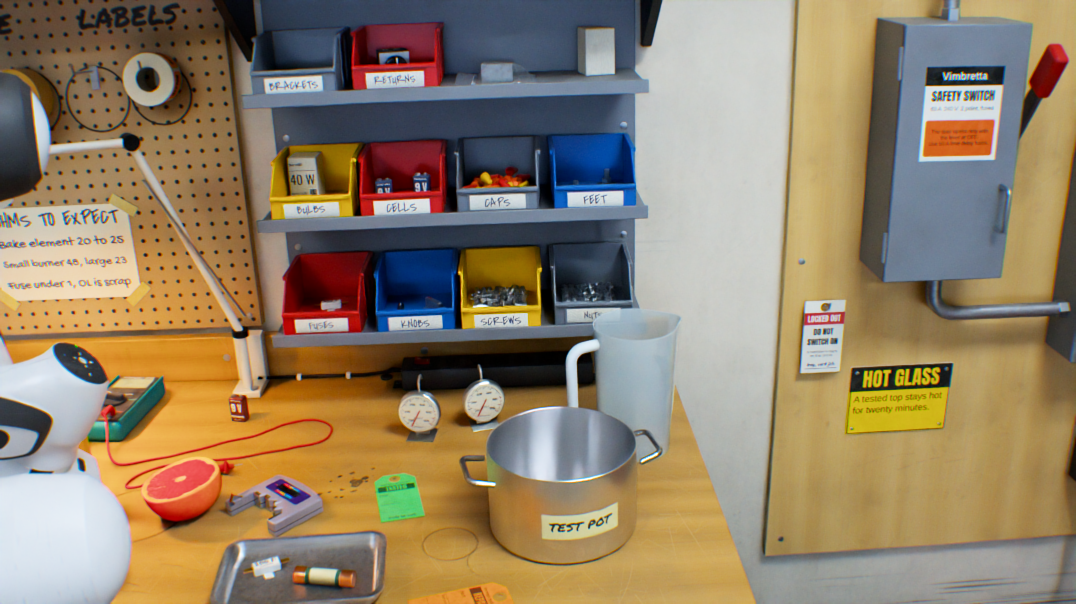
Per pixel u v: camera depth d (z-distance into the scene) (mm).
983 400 1813
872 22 1567
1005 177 1533
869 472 1859
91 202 1629
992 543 1950
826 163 1647
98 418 1523
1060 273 1708
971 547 1951
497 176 1568
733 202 1686
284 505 1306
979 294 1738
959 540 1921
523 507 1184
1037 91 1469
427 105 1601
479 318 1531
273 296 1722
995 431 1837
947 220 1556
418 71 1406
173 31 1537
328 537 1235
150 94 1517
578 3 1551
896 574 1968
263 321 1727
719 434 1841
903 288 1729
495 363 1679
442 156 1495
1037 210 1685
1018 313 1683
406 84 1411
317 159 1556
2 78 723
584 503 1170
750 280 1736
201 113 1584
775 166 1666
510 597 1143
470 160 1620
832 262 1708
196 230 1652
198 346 1714
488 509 1325
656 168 1662
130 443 1523
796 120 1620
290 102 1402
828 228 1687
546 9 1553
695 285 1736
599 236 1686
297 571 1165
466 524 1292
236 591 1159
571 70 1579
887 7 1559
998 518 1906
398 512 1322
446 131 1616
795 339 1757
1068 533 1926
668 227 1698
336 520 1308
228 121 1590
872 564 1957
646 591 1146
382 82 1409
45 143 747
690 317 1757
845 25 1568
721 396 1814
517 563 1207
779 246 1716
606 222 1678
